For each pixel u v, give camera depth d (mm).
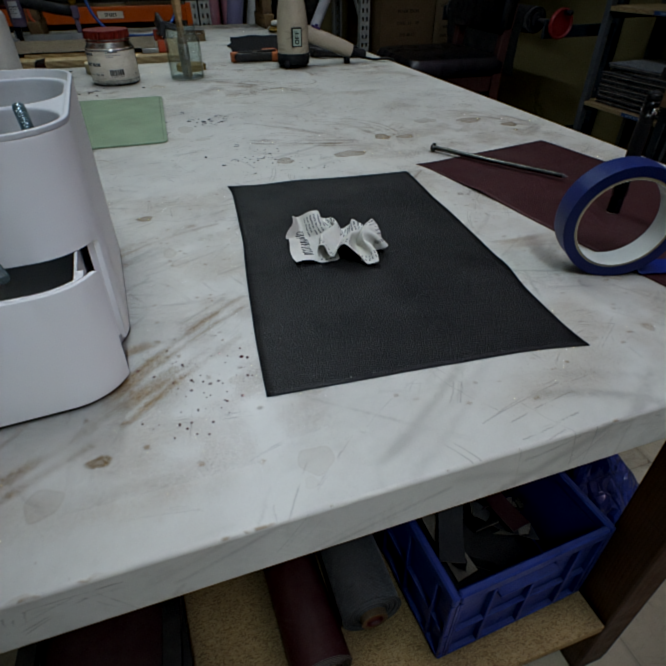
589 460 325
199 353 359
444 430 300
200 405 318
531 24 2453
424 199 585
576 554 734
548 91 3036
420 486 275
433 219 540
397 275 444
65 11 1655
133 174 659
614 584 772
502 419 307
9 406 292
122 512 256
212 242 500
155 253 482
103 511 257
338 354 357
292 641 722
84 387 306
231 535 246
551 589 805
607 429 309
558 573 771
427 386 331
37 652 718
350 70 1263
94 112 915
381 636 795
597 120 2741
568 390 327
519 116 892
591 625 807
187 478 273
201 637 794
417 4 3310
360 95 1033
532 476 312
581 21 2713
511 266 459
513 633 797
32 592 224
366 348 362
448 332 377
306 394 325
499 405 317
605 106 2278
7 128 327
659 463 647
